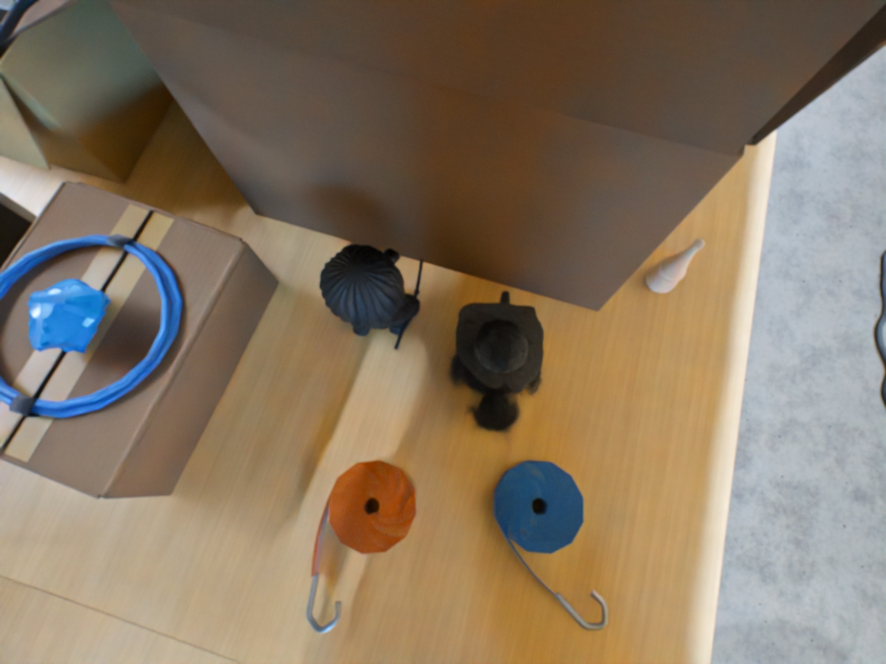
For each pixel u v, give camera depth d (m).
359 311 0.422
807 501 0.708
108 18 0.531
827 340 0.781
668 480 0.507
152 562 0.485
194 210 0.603
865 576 0.679
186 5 0.312
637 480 0.507
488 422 0.457
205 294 0.454
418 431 0.522
